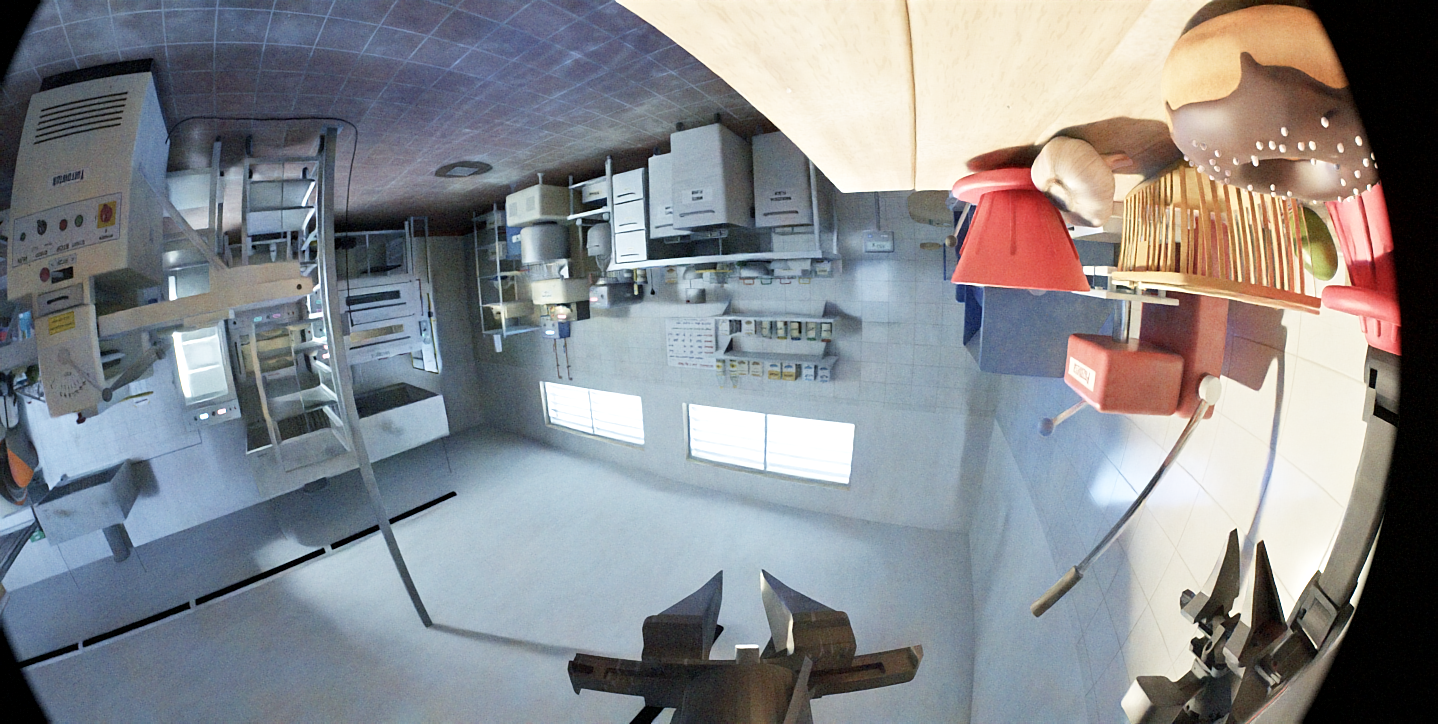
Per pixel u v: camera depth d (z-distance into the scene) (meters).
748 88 0.151
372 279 3.586
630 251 2.954
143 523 1.497
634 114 2.109
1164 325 0.362
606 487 3.932
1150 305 0.407
